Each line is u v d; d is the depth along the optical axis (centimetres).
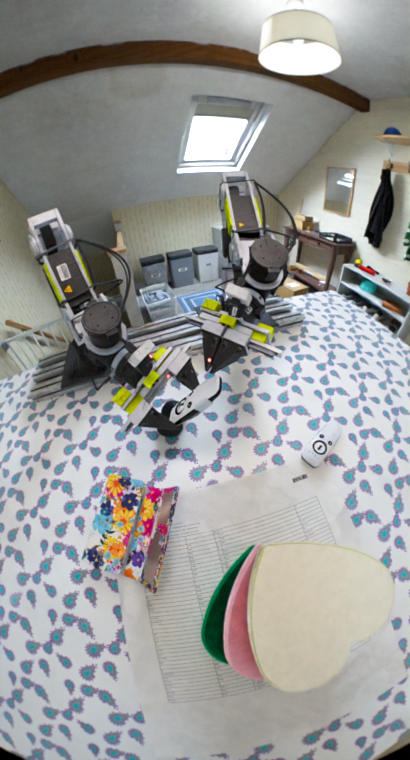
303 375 58.9
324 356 63.5
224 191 40.6
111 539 31.4
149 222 245.3
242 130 143.4
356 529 30.1
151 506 37.9
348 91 72.8
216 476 42.0
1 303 112.1
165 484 41.4
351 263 203.5
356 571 16.4
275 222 295.0
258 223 39.8
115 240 292.8
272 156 176.5
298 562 18.9
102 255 316.9
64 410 56.3
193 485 41.0
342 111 99.9
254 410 52.5
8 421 54.0
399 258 145.0
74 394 60.3
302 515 34.3
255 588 17.5
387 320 176.6
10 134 68.5
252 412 52.1
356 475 37.7
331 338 69.4
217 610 21.4
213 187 226.4
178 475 42.7
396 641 12.2
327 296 91.1
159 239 265.9
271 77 74.8
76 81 54.4
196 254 271.5
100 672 14.3
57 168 123.3
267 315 72.9
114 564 28.2
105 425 52.3
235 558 30.4
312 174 191.1
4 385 65.9
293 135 141.8
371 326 73.5
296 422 48.9
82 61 39.7
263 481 40.2
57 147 101.9
